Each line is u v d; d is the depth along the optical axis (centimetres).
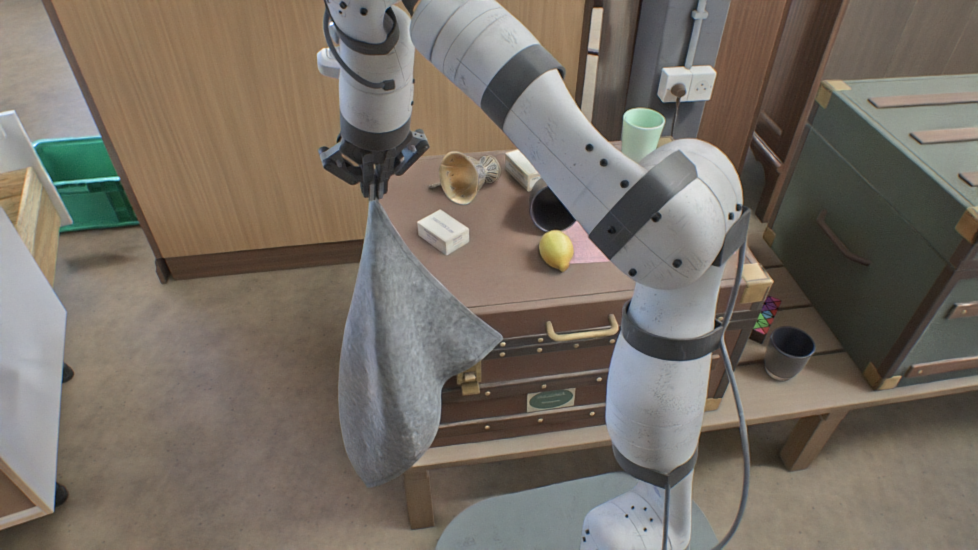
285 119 158.7
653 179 43.6
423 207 112.7
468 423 111.3
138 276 190.1
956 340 118.4
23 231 155.5
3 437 112.2
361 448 116.6
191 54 144.1
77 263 194.2
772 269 152.9
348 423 115.6
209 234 178.4
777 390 126.4
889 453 147.4
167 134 156.3
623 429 59.1
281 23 142.8
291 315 178.9
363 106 61.7
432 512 129.5
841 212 130.6
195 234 177.6
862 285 126.5
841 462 145.7
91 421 152.2
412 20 49.1
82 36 137.4
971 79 134.6
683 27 142.5
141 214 170.4
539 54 47.3
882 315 121.7
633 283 98.8
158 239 176.8
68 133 251.3
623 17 168.4
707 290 53.6
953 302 109.7
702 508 137.5
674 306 54.7
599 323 99.6
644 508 70.1
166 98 150.1
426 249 104.3
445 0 47.6
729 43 167.8
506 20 47.9
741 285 98.9
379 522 134.8
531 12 150.2
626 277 99.8
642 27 153.7
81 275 190.2
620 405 58.0
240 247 183.2
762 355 133.1
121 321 176.5
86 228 204.3
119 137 154.7
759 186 227.1
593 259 102.7
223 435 150.0
